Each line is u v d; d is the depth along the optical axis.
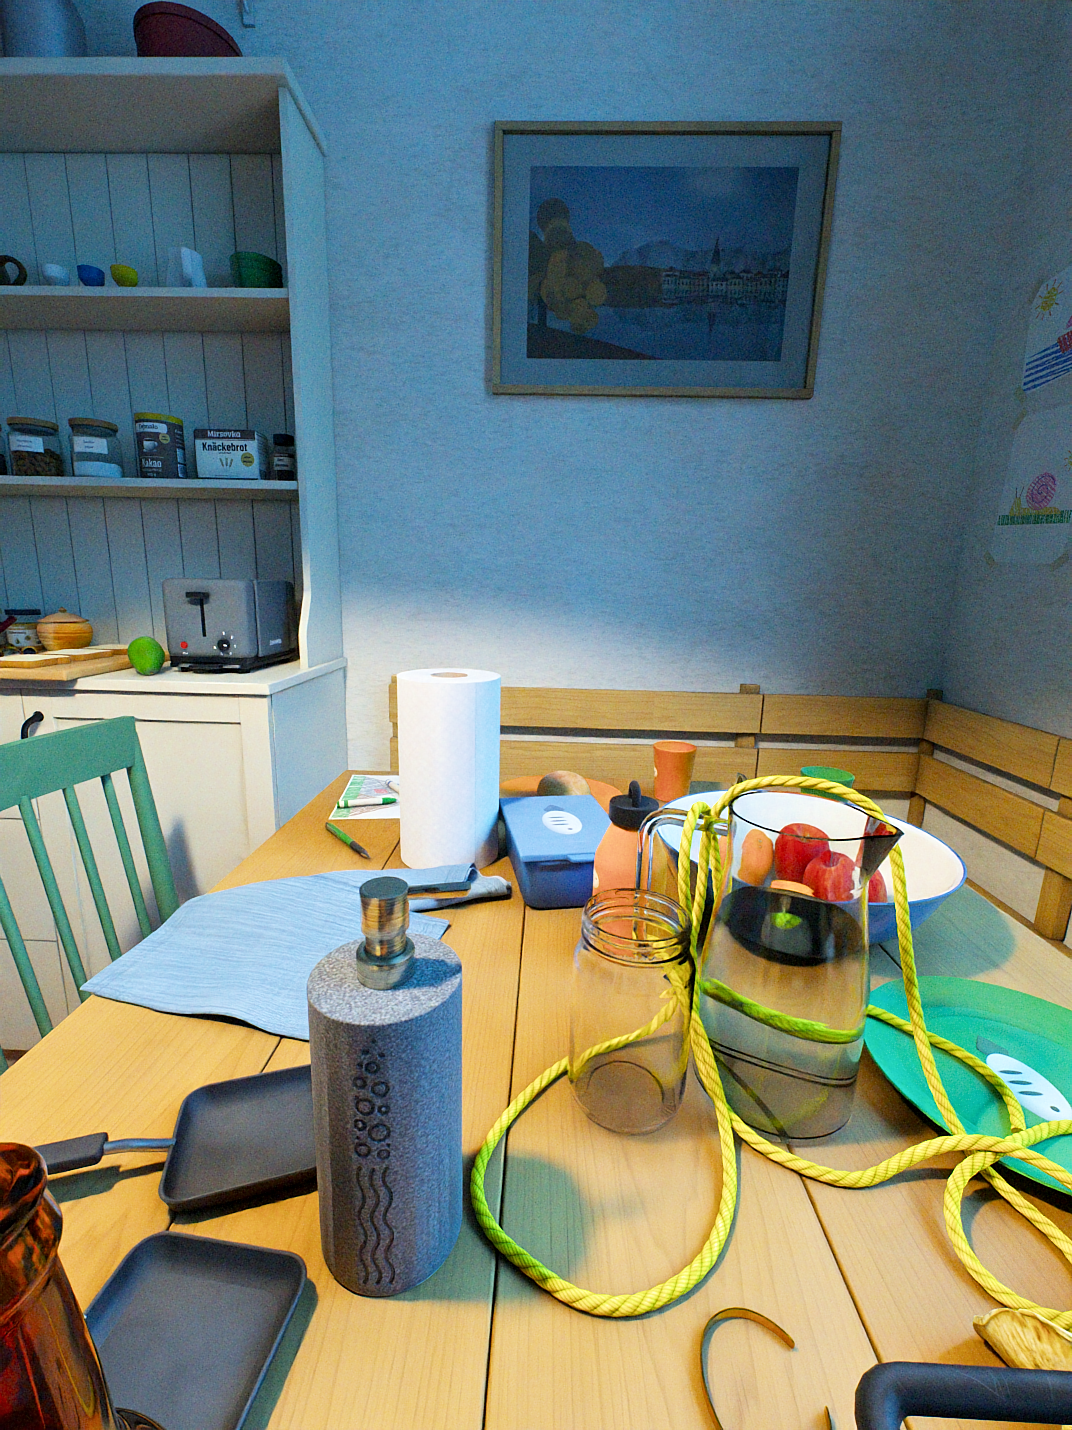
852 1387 0.270
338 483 1.524
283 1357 0.276
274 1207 0.342
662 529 1.521
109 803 0.933
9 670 1.135
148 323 1.408
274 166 1.374
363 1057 0.272
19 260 1.430
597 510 1.517
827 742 1.615
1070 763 1.112
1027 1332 0.259
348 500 1.532
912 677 1.574
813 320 1.398
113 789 0.936
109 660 1.281
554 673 1.602
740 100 1.335
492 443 1.494
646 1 1.305
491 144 1.367
